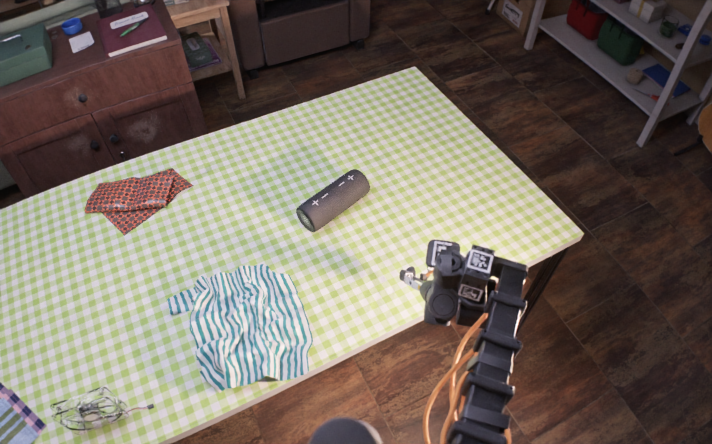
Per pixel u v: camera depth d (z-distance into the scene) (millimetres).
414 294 1138
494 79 2843
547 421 1652
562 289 1976
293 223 1270
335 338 1072
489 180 1360
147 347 1060
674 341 1817
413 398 1711
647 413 1646
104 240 1240
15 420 938
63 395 986
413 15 3288
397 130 1491
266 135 1480
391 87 1622
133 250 1220
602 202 2261
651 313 1899
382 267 1185
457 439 526
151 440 937
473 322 699
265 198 1324
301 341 1056
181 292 1123
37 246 1228
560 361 1787
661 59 2709
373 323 1093
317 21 2741
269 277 1134
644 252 2083
